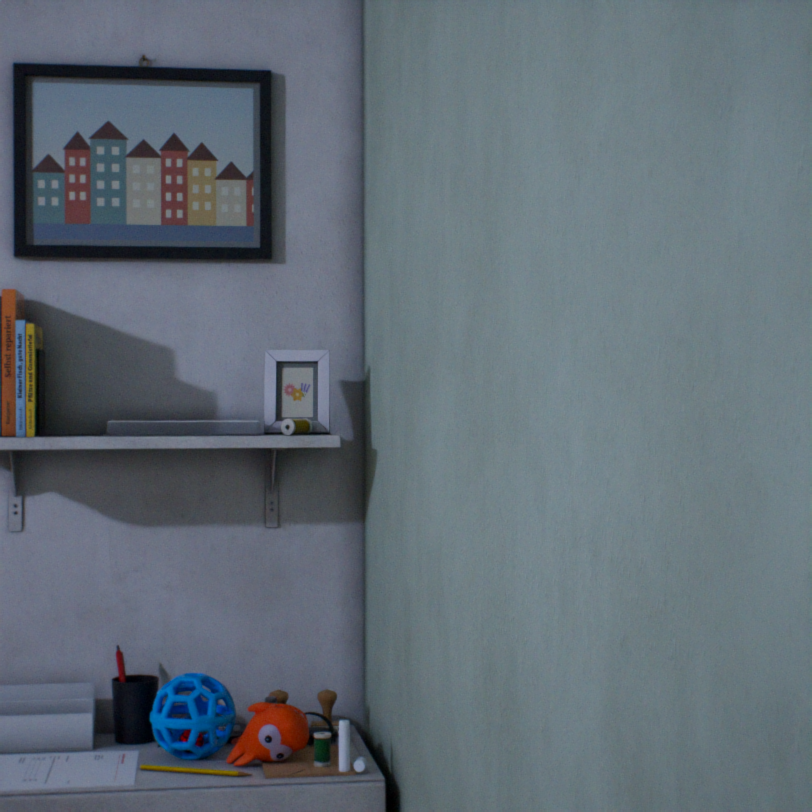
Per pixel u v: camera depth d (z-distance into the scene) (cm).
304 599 252.3
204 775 218.8
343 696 253.3
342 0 252.7
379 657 236.6
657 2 103.2
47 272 245.8
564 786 127.7
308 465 252.2
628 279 109.8
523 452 141.8
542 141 134.4
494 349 154.1
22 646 245.5
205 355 249.6
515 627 145.3
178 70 247.1
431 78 189.5
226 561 250.3
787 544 82.0
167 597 248.9
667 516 101.4
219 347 250.0
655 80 103.6
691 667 96.9
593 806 119.1
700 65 95.0
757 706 86.2
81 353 246.7
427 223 192.7
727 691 90.7
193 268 249.3
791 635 81.5
